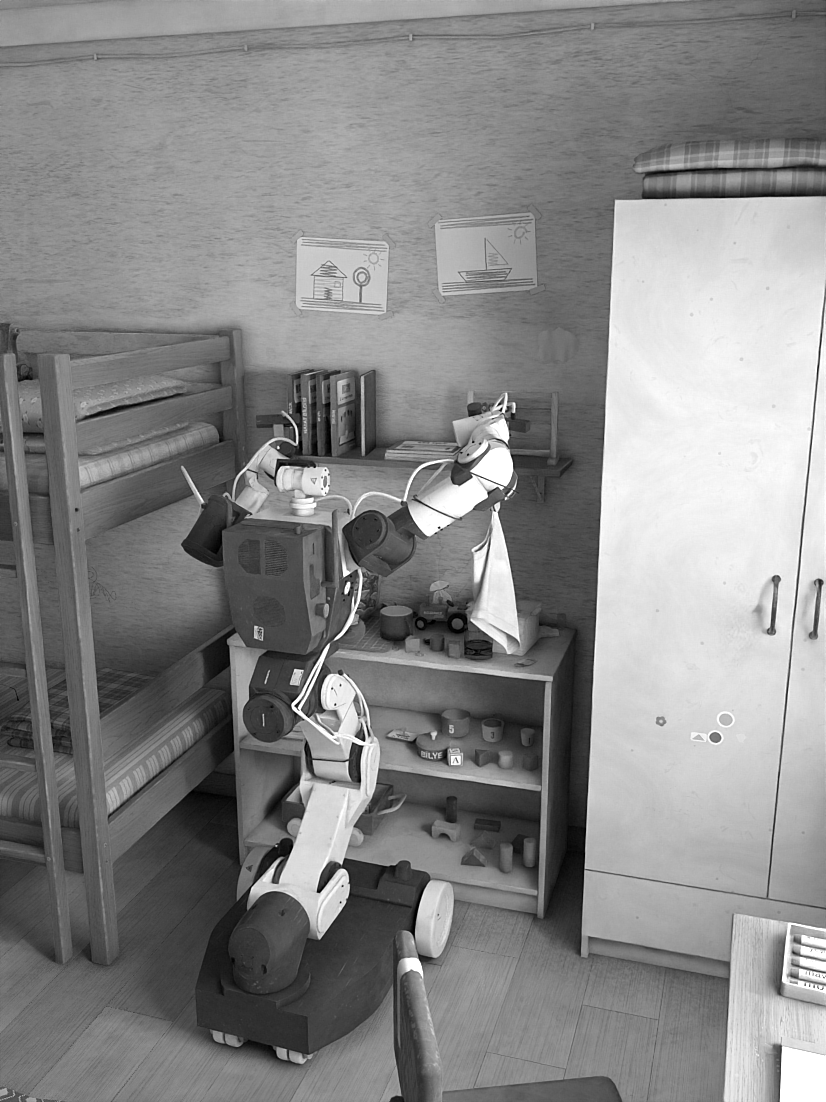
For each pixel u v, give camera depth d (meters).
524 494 3.237
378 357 3.266
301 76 3.123
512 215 3.041
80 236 3.462
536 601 3.310
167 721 3.394
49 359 2.497
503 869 3.191
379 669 3.515
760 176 2.395
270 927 2.504
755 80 2.777
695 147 2.425
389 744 3.270
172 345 3.011
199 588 3.659
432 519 2.401
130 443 2.950
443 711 3.372
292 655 2.549
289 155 3.192
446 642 3.171
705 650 2.616
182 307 3.418
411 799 3.602
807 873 2.680
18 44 3.347
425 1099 1.513
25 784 2.990
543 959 2.944
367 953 2.696
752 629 2.569
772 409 2.432
